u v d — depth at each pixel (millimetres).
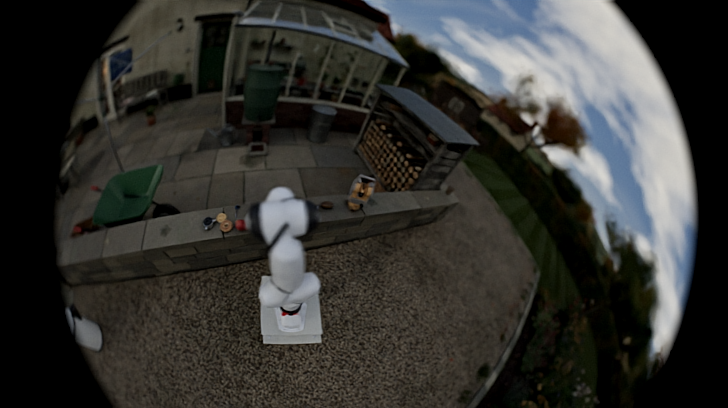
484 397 1190
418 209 1935
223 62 2278
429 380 1228
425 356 1383
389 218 1857
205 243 842
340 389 973
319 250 1656
